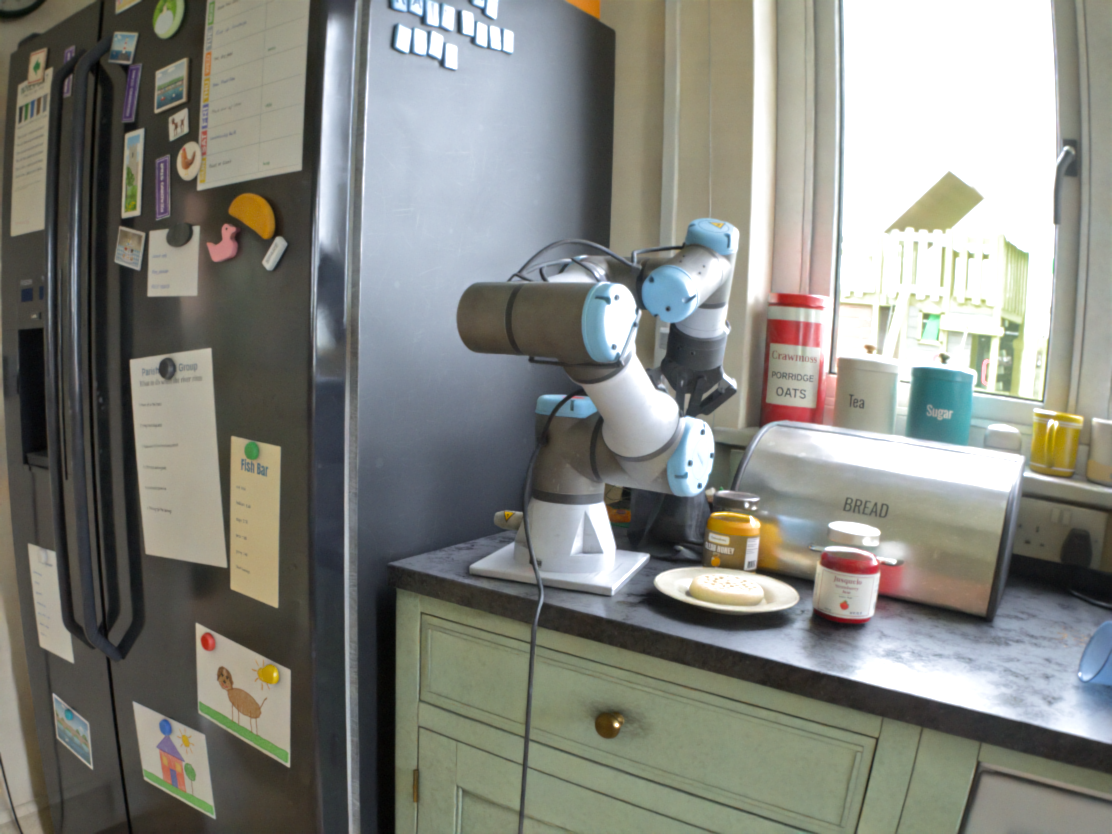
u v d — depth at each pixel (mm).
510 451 1358
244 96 990
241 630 1190
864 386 1288
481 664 1082
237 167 1021
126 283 1218
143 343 1214
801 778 848
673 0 1306
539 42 1209
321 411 1033
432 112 1067
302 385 1020
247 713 1220
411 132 1046
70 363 1250
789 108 1355
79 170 1172
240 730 1240
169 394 1192
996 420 1277
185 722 1336
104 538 1386
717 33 1291
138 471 1279
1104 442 1084
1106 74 1006
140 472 1276
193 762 1345
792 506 1112
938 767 753
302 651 1115
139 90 1125
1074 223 1120
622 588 1043
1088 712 692
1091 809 699
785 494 1121
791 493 1118
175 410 1190
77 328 1240
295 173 962
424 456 1199
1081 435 1180
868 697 768
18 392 1503
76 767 1654
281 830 1233
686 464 949
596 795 1011
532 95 1223
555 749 1037
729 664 853
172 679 1334
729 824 908
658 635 898
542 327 804
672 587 995
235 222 1042
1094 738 639
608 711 980
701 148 1366
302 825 1197
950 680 773
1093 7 982
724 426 1457
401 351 1120
